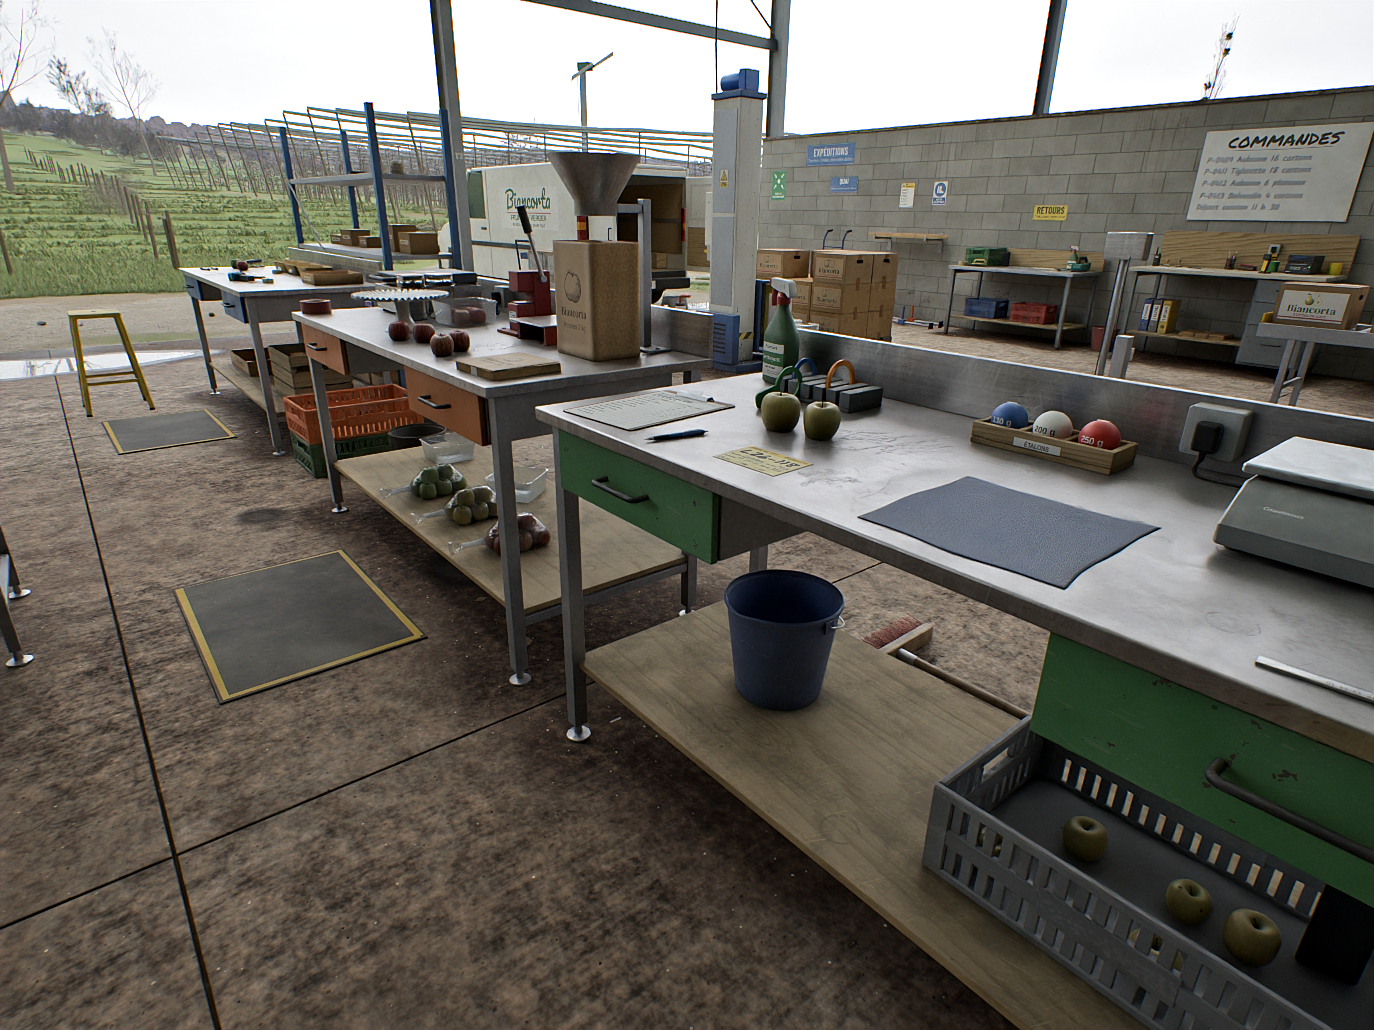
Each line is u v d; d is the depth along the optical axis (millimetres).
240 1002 1347
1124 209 8194
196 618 2587
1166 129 7739
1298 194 7048
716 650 2012
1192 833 1356
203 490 3774
